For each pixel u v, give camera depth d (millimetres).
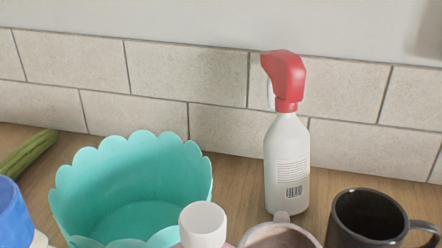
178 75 619
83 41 623
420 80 538
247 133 653
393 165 624
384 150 612
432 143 587
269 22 548
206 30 576
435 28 504
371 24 519
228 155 690
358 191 498
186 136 686
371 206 506
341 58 552
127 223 557
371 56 543
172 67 613
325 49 552
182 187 567
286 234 432
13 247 252
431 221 567
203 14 563
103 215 566
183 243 251
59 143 718
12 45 659
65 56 647
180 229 246
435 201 600
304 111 605
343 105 584
